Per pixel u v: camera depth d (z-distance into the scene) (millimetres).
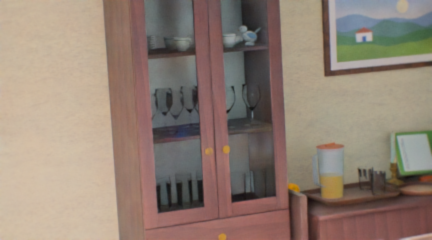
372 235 4406
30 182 4308
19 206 4303
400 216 4447
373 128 4883
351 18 4754
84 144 4376
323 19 4705
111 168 4431
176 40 4202
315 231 4343
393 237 4445
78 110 4350
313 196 4503
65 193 4369
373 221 4400
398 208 4415
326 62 4730
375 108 4875
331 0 4706
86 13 4317
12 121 4253
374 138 4891
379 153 4910
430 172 4807
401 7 4844
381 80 4870
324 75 4751
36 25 4246
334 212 4341
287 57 4678
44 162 4321
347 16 4745
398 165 4795
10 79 4231
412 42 4889
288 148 4730
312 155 4780
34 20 4240
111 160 4427
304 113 4741
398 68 4873
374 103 4870
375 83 4860
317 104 4760
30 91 4267
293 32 4675
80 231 4411
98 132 4392
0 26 4193
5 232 4293
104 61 4368
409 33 4877
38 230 4343
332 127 4802
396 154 4811
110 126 4409
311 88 4740
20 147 4277
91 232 4430
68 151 4353
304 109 4738
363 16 4776
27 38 4238
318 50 4732
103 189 4428
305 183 4782
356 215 4366
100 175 4416
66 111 4331
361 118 4853
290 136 4727
